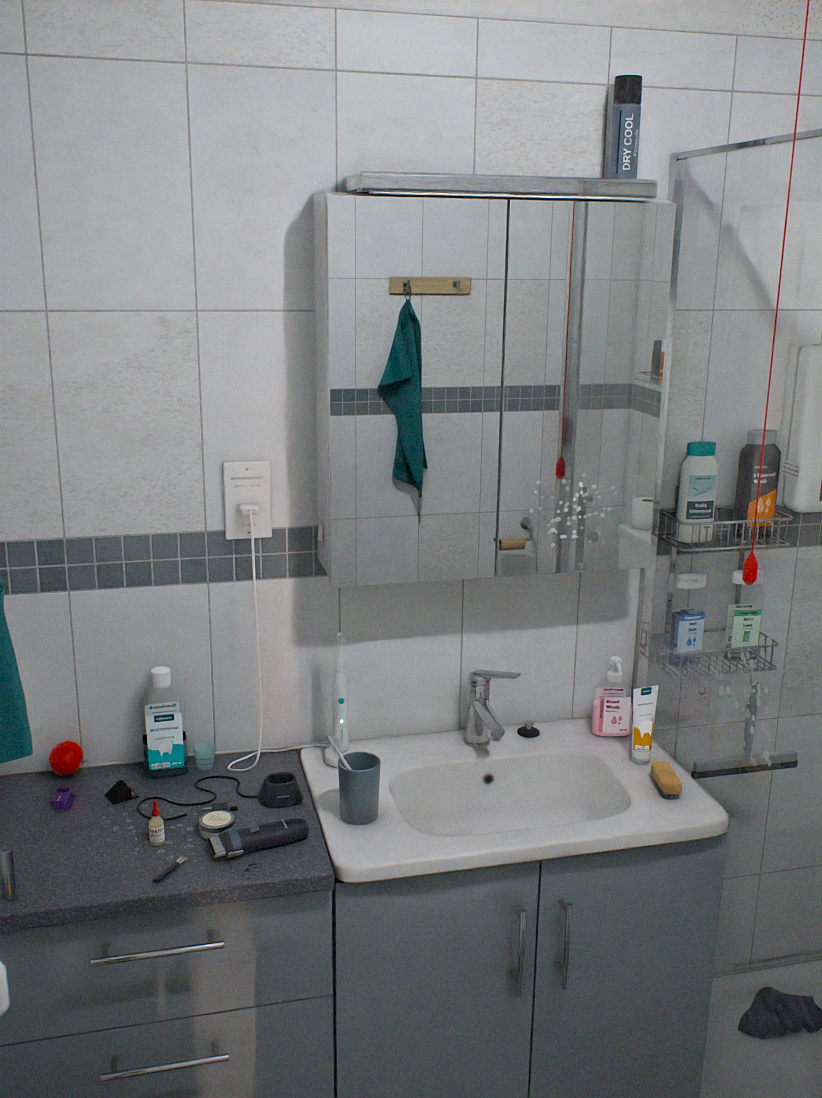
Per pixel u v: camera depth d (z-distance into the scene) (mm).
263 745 2110
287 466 1972
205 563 1984
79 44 1707
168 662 2018
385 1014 1821
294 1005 1772
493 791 2096
